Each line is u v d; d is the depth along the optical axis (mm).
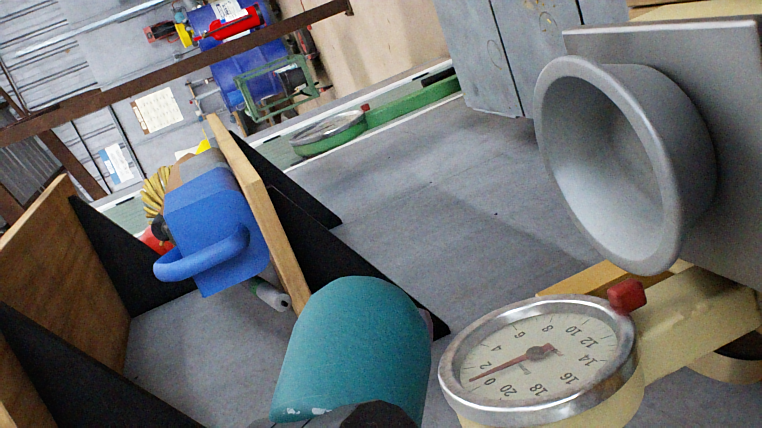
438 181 1831
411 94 2218
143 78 5018
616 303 562
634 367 507
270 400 1109
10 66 9854
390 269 1415
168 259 938
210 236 946
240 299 1563
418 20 4007
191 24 8020
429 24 3870
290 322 1354
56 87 10048
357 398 139
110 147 10408
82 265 1476
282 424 142
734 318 564
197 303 1640
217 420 1111
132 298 1697
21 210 6790
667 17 569
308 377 142
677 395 793
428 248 1444
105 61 10046
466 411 521
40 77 9967
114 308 1584
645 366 552
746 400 748
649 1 652
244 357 1285
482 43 1728
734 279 536
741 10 501
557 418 487
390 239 1570
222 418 1111
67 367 956
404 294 160
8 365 900
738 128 464
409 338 152
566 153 604
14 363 921
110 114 10233
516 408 492
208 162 1249
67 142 10263
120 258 1669
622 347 512
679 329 553
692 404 771
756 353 663
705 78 473
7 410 842
